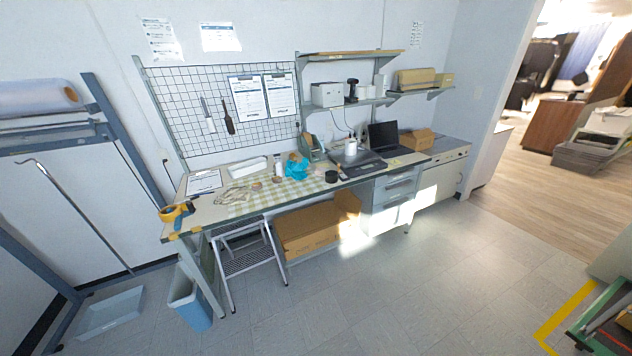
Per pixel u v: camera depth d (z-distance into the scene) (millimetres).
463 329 1307
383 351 1228
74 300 1504
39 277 1481
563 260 1701
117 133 1195
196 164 1596
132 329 1409
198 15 1236
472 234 1993
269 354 1244
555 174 2881
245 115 1521
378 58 1809
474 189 2622
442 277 1620
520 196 2482
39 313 1424
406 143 1987
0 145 941
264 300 1532
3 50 1004
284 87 1553
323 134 1965
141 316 1481
